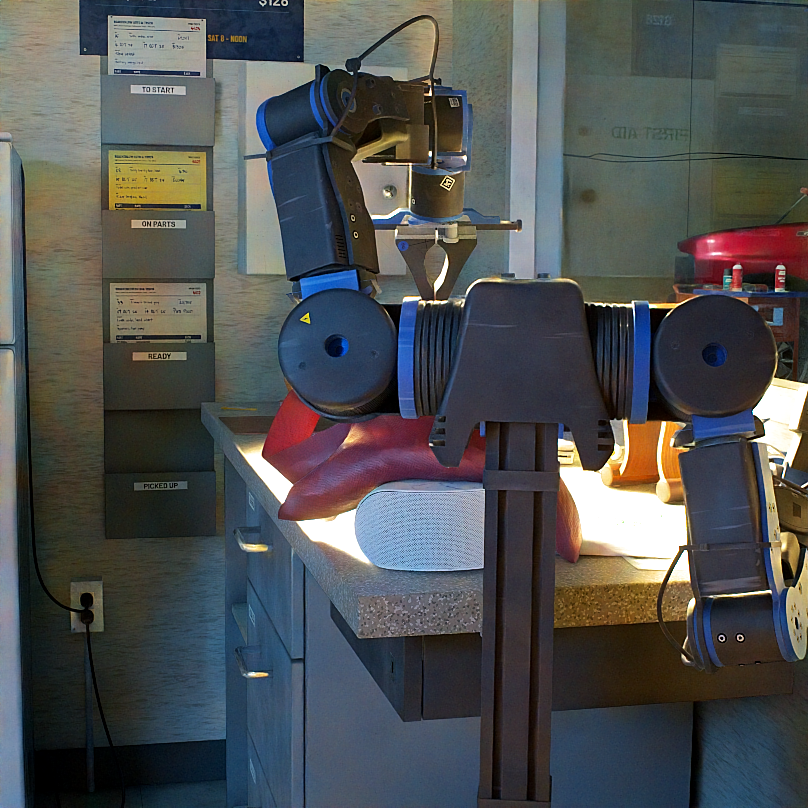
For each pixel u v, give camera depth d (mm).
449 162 1437
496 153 2932
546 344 1128
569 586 1316
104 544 3206
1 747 2587
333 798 1852
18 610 2571
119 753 3263
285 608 1882
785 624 1094
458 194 1435
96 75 3087
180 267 3139
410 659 1361
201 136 3117
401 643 1370
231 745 2883
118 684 3249
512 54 2796
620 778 1943
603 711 1926
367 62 3217
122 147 3114
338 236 1186
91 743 3226
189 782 3307
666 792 1962
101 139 3070
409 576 1349
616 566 1399
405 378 1150
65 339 3136
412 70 3243
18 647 2577
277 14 3156
